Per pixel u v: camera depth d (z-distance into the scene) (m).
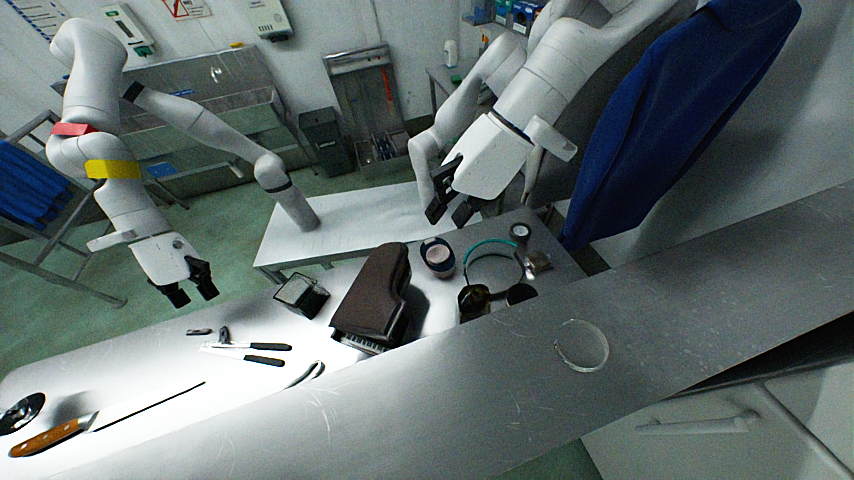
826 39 0.636
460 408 0.319
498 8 1.664
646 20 0.246
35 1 1.609
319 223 1.129
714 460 0.582
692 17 0.526
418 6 2.221
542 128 0.263
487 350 0.358
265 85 2.211
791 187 0.766
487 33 1.754
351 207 1.177
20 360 1.781
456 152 0.344
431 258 0.709
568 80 0.277
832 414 0.375
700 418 0.582
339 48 2.259
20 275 2.284
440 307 0.642
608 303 0.384
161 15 1.812
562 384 0.325
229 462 0.307
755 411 0.470
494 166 0.344
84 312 1.980
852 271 0.381
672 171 0.894
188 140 2.028
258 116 2.054
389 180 2.652
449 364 0.352
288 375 0.575
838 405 0.366
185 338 0.652
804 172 0.734
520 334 0.368
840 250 0.403
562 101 0.293
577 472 1.189
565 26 0.261
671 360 0.331
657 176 0.890
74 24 0.541
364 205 1.177
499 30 1.862
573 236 1.013
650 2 0.240
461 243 0.760
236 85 2.150
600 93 0.930
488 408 0.317
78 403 0.578
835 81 0.642
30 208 1.649
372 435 0.310
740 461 0.526
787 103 0.724
